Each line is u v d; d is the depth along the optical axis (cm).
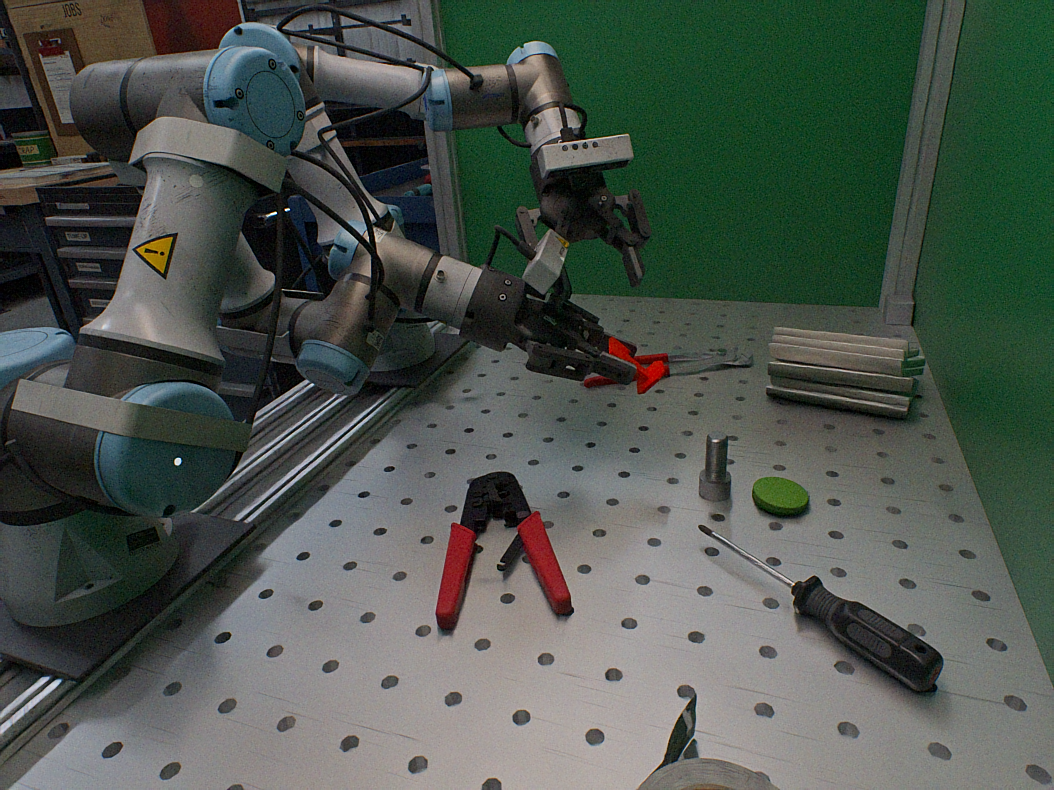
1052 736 41.1
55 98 231.6
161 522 59.4
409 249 63.6
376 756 42.9
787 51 98.8
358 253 62.6
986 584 52.8
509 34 110.8
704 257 115.6
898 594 52.5
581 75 109.7
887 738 41.7
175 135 44.6
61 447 41.9
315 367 58.3
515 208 123.3
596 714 44.6
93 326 42.9
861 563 55.9
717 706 44.5
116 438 40.0
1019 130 61.2
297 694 47.6
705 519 62.6
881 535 58.9
